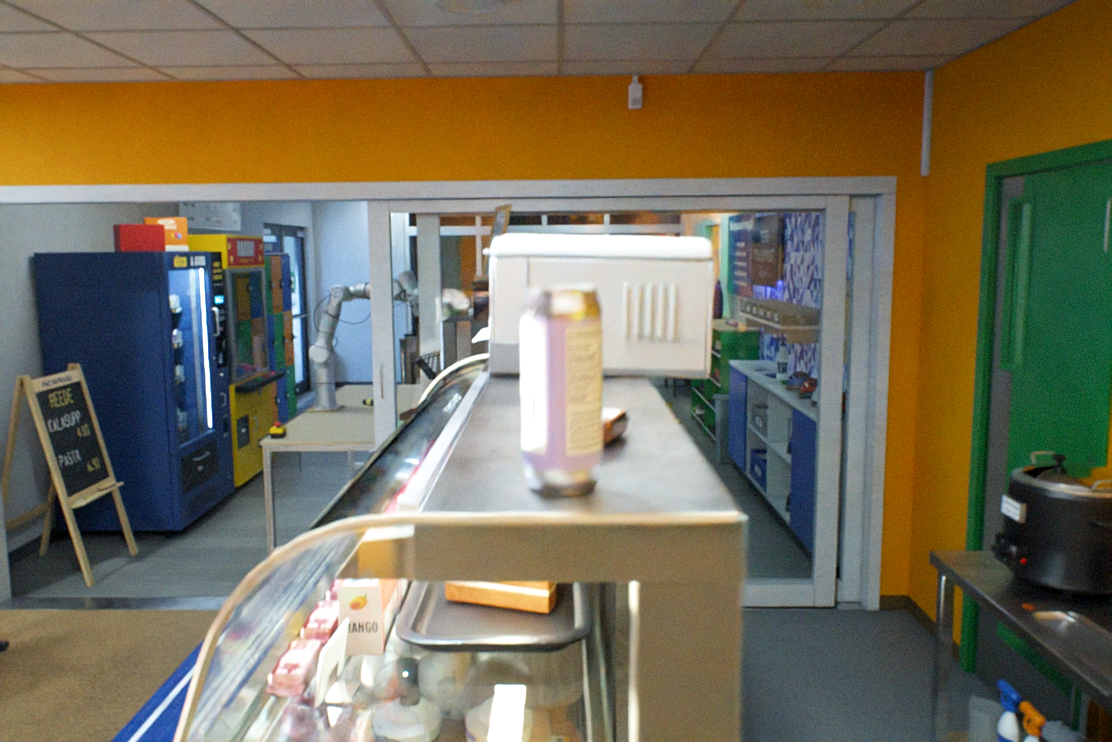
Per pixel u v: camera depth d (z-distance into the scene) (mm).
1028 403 3160
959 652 3669
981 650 3523
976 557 2631
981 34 3279
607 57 3610
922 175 3976
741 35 3259
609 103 3973
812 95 3950
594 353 588
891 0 2816
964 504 3640
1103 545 2256
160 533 5516
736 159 3993
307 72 3852
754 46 3439
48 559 5064
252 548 5220
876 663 3704
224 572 4831
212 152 4039
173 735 1570
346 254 11198
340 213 11134
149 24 3023
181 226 5612
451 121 3998
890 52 3567
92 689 3544
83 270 5166
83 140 4044
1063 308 2937
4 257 4938
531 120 3990
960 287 3662
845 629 4037
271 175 4046
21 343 5089
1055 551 2304
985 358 3452
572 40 3312
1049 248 3018
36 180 4072
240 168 4045
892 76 3933
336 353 11364
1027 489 2366
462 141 4009
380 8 2838
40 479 5266
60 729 3247
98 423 5282
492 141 4006
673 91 3961
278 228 9983
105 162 4055
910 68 3891
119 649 3901
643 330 1141
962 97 3632
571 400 582
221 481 6001
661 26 3117
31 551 5165
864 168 3986
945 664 2678
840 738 3140
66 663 3772
